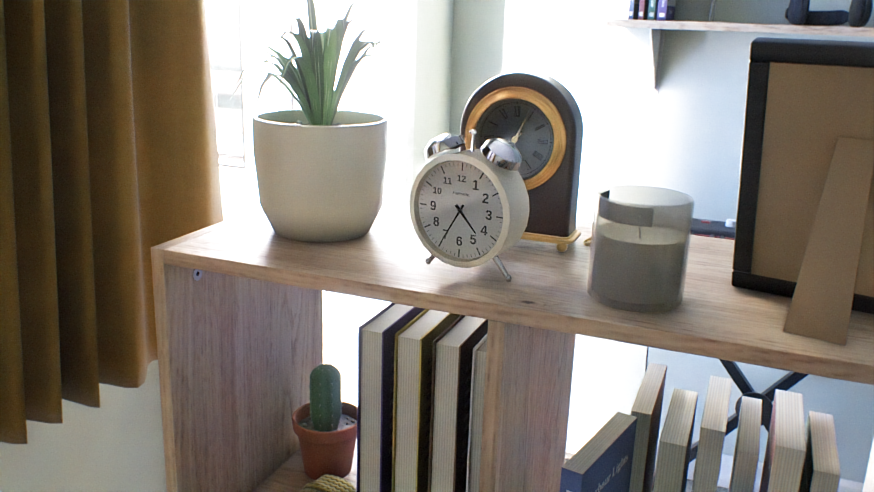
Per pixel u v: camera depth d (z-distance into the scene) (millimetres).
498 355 689
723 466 2339
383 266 766
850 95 620
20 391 884
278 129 793
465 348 829
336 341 2309
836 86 623
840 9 1965
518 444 784
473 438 840
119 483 1276
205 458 910
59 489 1161
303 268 753
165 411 848
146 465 1331
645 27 1929
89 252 929
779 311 683
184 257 789
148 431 1324
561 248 824
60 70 873
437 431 854
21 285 901
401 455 879
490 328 686
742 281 732
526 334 755
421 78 2169
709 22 1881
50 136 901
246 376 965
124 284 996
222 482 948
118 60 914
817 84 630
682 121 2163
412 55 2059
